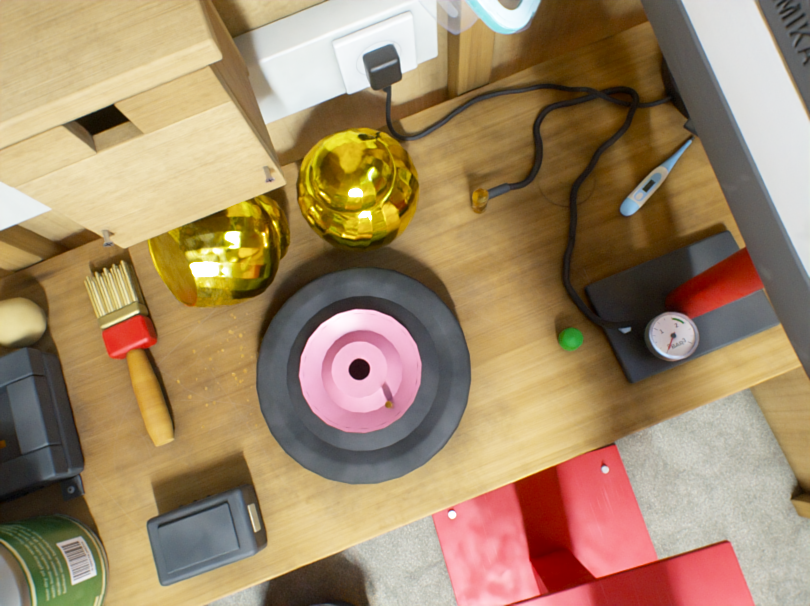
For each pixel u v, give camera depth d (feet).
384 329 2.067
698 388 2.086
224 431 2.191
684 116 2.307
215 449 2.179
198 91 1.125
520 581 4.653
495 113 2.385
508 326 2.190
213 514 1.968
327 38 1.823
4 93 0.898
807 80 0.369
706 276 1.787
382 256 2.290
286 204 2.372
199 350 2.268
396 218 2.010
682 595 2.466
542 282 2.216
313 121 2.447
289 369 2.081
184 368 2.257
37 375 2.133
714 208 2.224
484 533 4.753
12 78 0.902
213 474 2.159
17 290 2.386
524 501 4.781
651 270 2.153
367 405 2.004
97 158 1.198
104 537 2.141
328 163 1.896
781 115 0.394
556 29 2.484
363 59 1.902
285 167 2.409
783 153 0.401
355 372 2.199
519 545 4.712
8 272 2.660
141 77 0.903
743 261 1.557
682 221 2.223
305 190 2.015
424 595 4.725
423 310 2.082
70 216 1.356
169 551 1.954
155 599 2.079
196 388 2.236
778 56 0.383
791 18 0.367
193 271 1.887
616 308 2.133
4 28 0.925
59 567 1.868
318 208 1.990
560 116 2.358
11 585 1.663
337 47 1.836
